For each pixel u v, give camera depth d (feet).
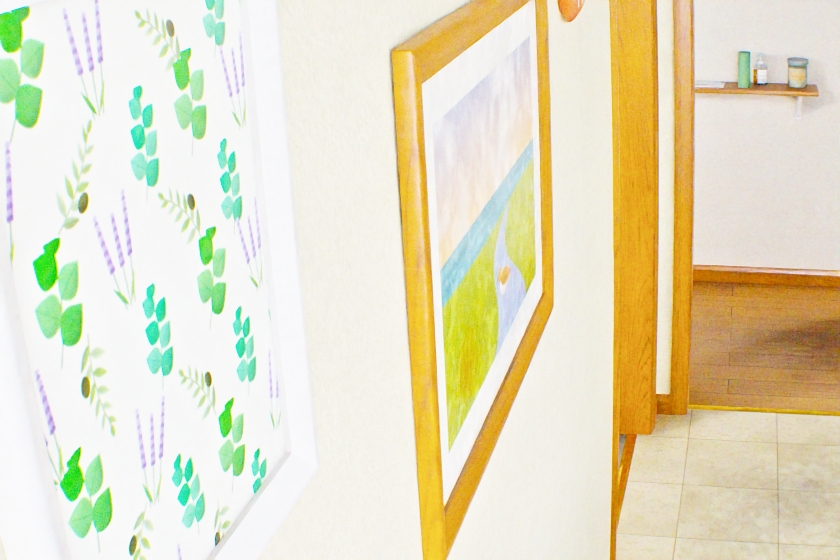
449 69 3.256
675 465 12.095
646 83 11.315
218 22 1.815
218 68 1.828
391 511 3.003
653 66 11.247
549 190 4.887
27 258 1.347
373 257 2.767
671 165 12.119
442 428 3.382
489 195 3.855
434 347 3.097
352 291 2.628
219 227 1.870
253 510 2.023
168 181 1.689
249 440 2.033
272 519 2.068
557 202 5.491
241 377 1.987
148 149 1.624
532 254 4.722
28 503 1.318
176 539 1.768
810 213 16.150
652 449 12.453
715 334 15.143
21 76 1.306
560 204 5.585
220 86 1.840
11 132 1.296
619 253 8.059
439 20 3.265
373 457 2.833
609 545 8.911
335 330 2.528
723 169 16.282
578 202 6.209
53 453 1.421
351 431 2.661
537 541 5.382
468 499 3.614
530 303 4.731
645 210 11.811
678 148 11.984
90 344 1.500
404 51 2.786
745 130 15.980
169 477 1.738
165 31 1.646
